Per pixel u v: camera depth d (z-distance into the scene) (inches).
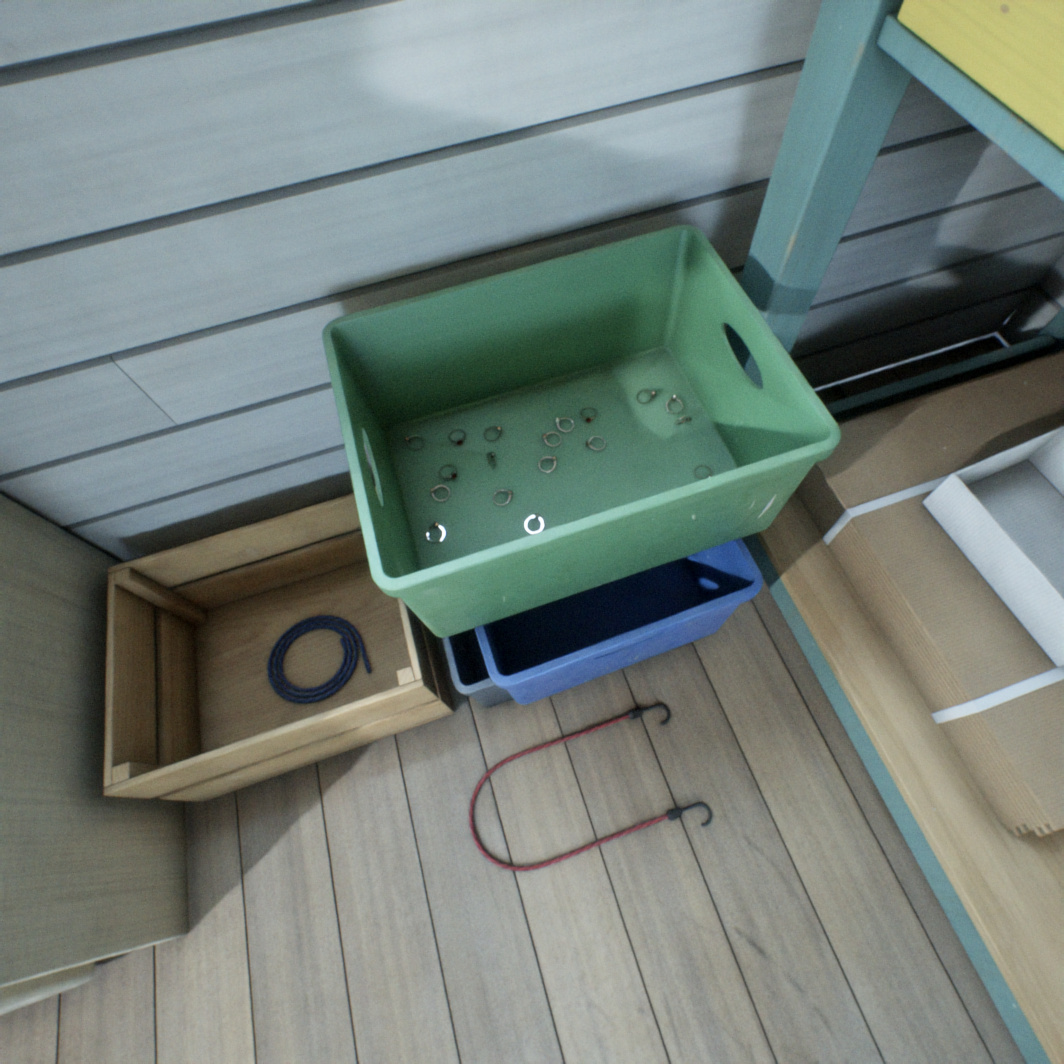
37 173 18.07
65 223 19.44
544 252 26.47
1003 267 39.20
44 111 16.90
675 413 27.92
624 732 34.35
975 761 26.22
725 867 31.05
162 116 17.88
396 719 32.13
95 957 24.87
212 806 33.55
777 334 26.62
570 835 32.06
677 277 26.19
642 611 30.51
